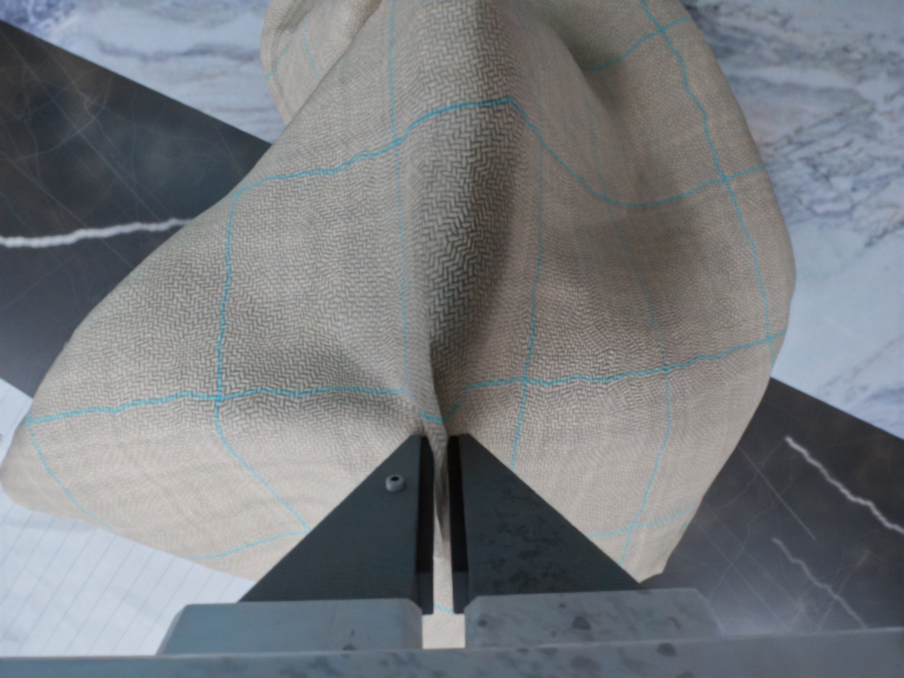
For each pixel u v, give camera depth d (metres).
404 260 0.092
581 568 0.063
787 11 0.169
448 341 0.081
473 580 0.062
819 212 0.177
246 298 0.111
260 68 0.164
